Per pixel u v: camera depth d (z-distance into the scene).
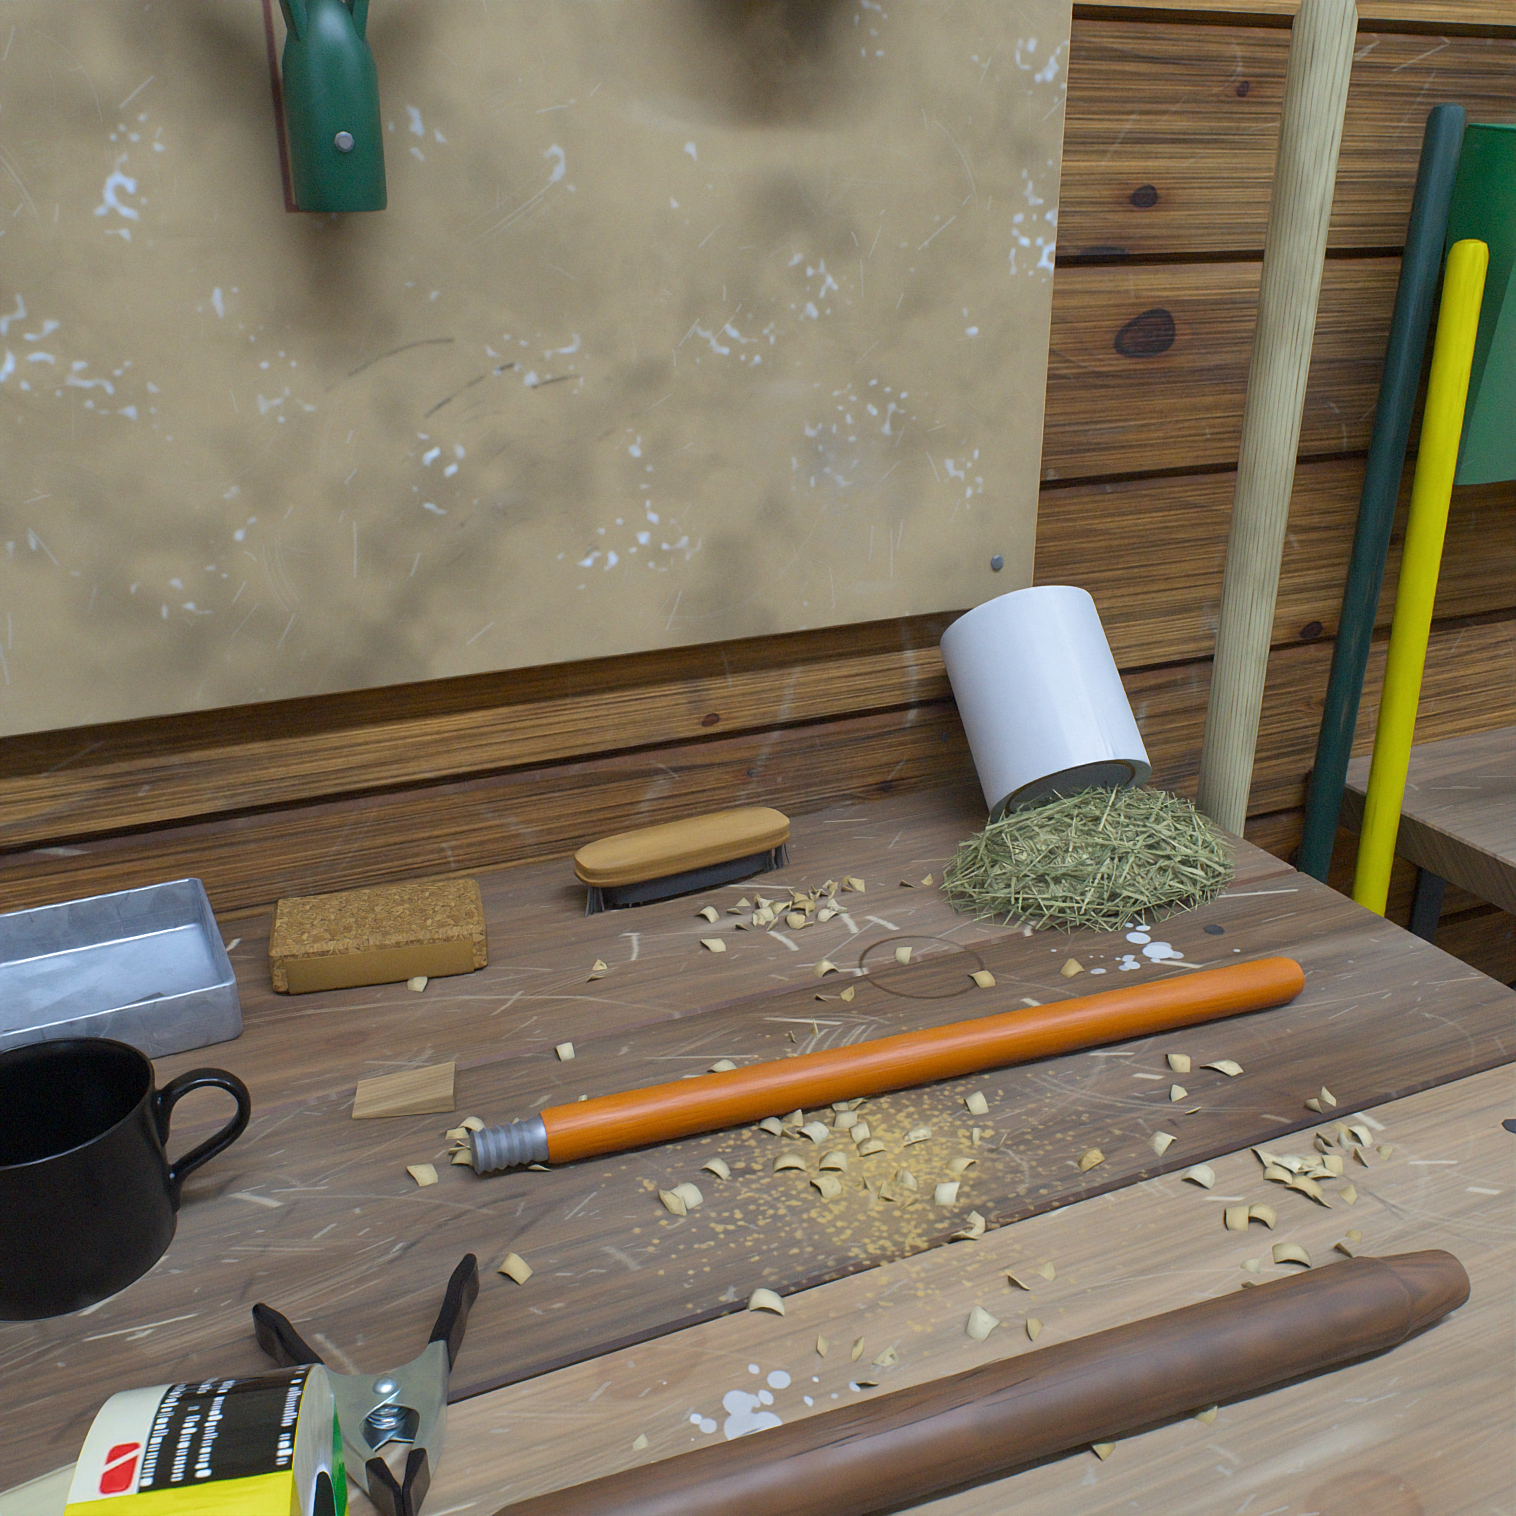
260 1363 0.523
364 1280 0.562
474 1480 0.476
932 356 0.878
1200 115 0.919
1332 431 1.050
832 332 0.847
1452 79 0.989
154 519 0.731
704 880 0.858
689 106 0.771
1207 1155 0.634
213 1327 0.539
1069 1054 0.705
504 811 0.883
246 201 0.701
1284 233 0.827
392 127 0.716
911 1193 0.608
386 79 0.708
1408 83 0.975
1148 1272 0.565
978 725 0.902
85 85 0.659
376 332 0.745
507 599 0.821
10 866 0.776
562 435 0.802
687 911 0.842
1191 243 0.948
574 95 0.745
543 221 0.760
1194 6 0.891
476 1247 0.579
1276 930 0.819
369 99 0.667
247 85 0.685
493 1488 0.473
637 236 0.782
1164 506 1.010
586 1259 0.572
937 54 0.816
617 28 0.743
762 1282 0.560
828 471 0.876
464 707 0.850
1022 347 0.902
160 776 0.793
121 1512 0.321
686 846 0.841
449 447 0.779
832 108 0.802
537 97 0.738
